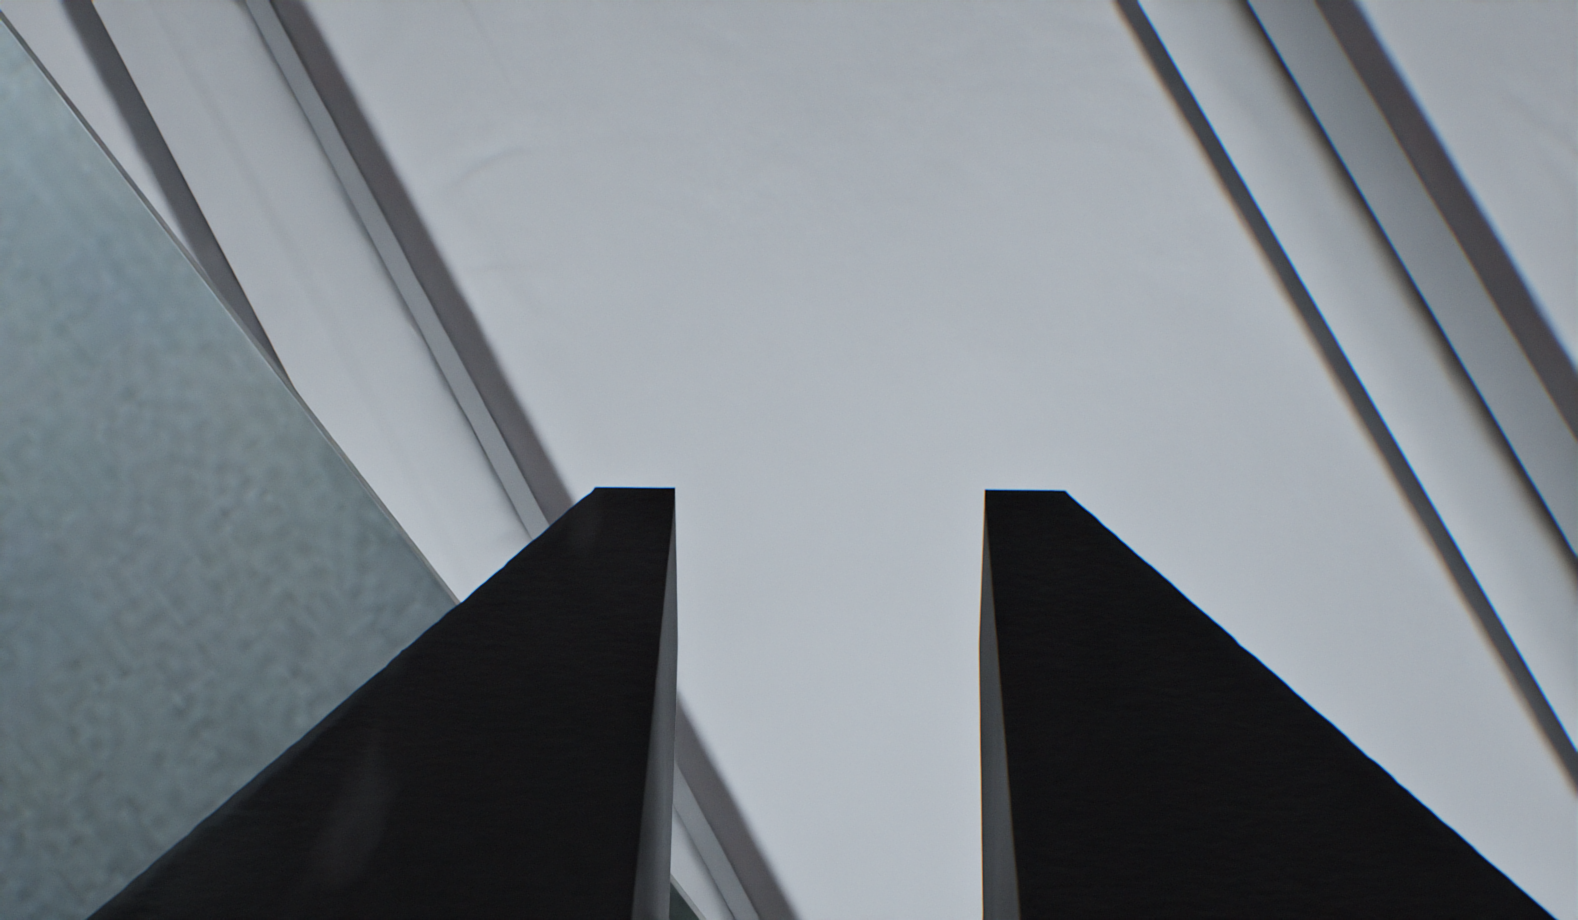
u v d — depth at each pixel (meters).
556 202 0.219
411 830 0.111
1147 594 0.125
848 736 0.212
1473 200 0.219
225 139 0.232
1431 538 0.215
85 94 0.220
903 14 0.221
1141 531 0.215
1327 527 0.215
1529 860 0.211
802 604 0.214
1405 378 0.229
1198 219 0.218
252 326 0.218
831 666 0.213
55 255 0.135
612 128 0.220
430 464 0.228
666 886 0.129
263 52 0.234
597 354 0.217
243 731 0.138
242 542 0.137
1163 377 0.217
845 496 0.215
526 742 0.116
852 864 0.211
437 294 0.219
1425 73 0.220
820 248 0.218
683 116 0.220
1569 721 0.225
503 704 0.118
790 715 0.212
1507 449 0.228
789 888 0.210
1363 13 0.221
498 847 0.110
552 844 0.110
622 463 0.216
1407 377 0.229
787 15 0.221
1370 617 0.214
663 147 0.219
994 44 0.221
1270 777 0.113
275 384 0.136
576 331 0.217
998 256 0.218
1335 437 0.216
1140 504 0.215
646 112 0.220
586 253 0.218
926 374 0.217
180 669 0.138
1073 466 0.215
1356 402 0.217
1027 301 0.217
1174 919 0.105
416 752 0.115
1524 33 0.221
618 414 0.216
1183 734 0.116
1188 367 0.217
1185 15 0.234
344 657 0.138
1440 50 0.221
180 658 0.138
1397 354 0.229
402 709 0.118
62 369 0.136
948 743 0.212
